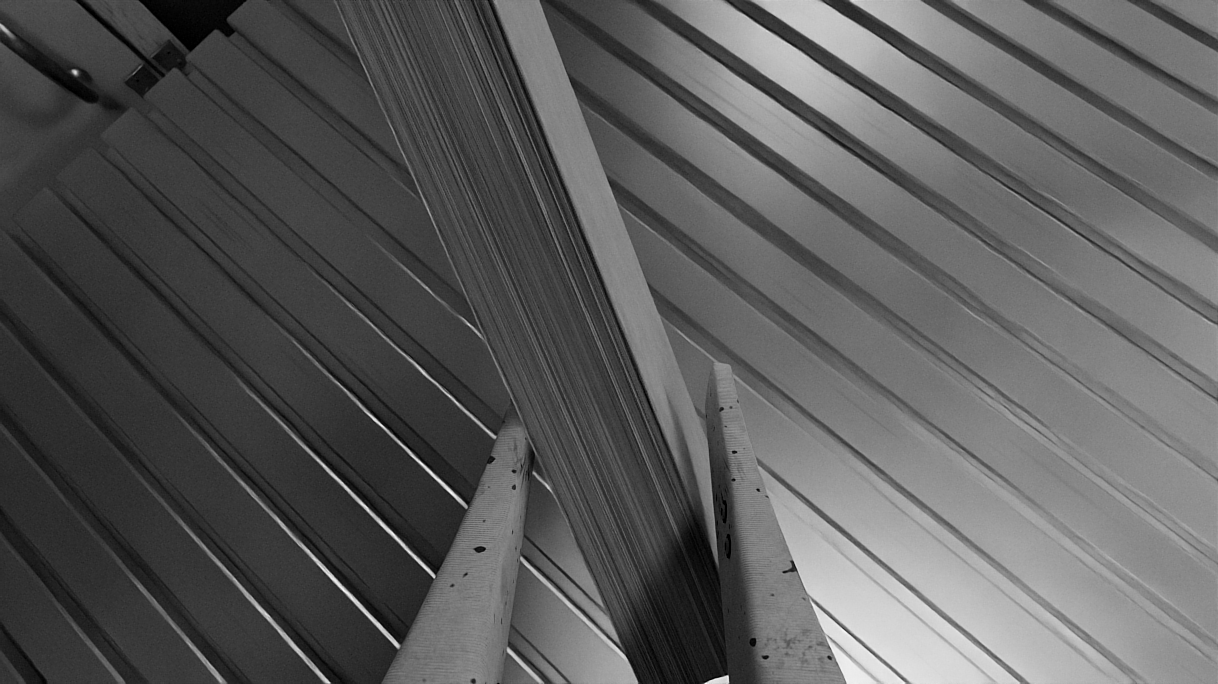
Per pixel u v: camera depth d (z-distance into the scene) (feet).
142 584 1.271
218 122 1.496
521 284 0.381
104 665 1.234
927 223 1.328
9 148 1.767
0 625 1.303
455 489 1.306
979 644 1.147
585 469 0.408
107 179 1.481
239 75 1.522
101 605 1.260
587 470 0.408
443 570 0.326
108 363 1.376
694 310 1.318
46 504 1.314
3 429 1.359
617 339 0.386
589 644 1.186
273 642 1.223
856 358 1.274
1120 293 1.269
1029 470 1.205
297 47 1.530
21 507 1.316
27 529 1.304
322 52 1.522
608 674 1.172
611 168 1.404
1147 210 1.304
